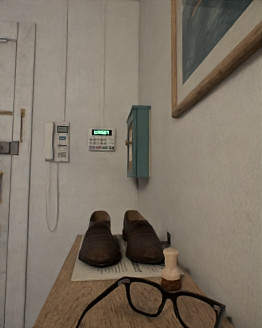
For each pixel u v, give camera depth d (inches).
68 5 55.77
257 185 11.86
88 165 53.58
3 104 52.60
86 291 15.81
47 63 54.26
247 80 12.84
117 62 56.04
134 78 56.20
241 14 13.12
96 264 19.13
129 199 54.01
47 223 50.43
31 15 54.67
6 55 53.44
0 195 51.15
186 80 21.97
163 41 32.15
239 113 13.56
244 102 13.09
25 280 49.88
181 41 23.40
